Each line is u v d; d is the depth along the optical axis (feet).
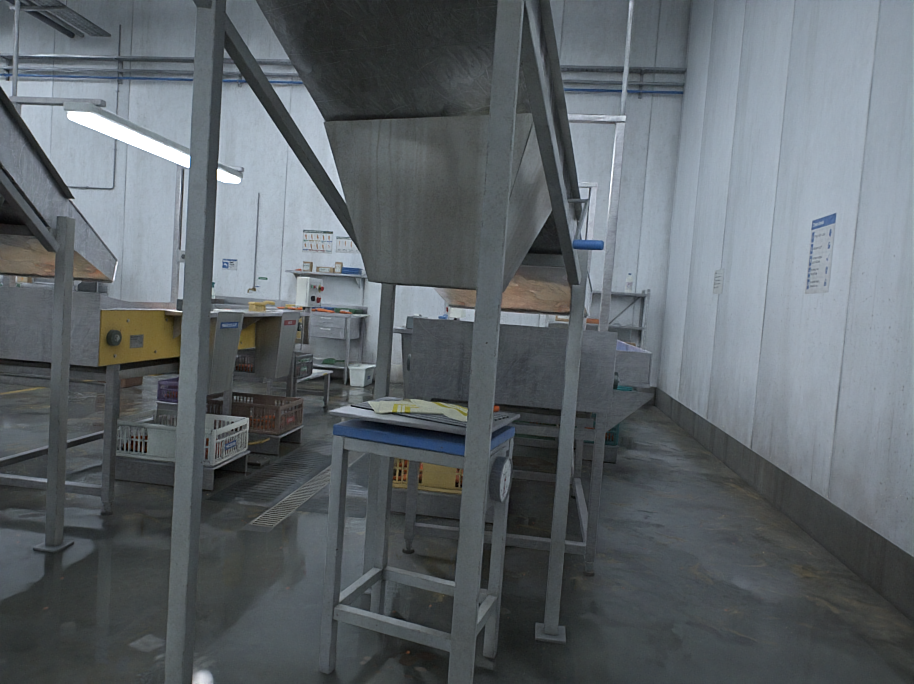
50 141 28.955
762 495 13.151
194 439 4.603
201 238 4.521
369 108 5.433
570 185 6.483
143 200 28.472
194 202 4.516
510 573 8.407
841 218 10.593
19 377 9.528
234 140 27.769
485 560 8.779
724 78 18.921
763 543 10.287
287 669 5.900
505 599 7.643
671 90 25.225
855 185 10.195
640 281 25.718
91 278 9.570
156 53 28.074
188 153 12.632
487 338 3.764
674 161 25.331
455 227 5.426
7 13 28.956
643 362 8.927
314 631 6.602
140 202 28.496
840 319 10.345
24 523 8.913
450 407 6.018
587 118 9.007
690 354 20.445
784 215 13.187
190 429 4.599
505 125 3.694
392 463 6.755
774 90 14.414
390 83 5.126
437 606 7.342
